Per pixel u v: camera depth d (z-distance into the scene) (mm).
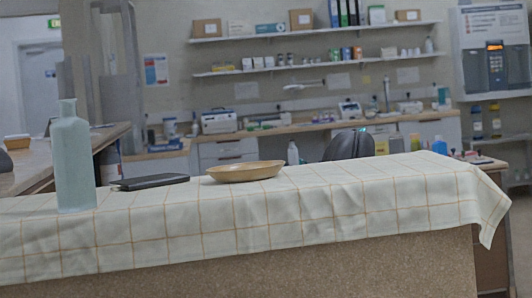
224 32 8891
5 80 13636
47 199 1801
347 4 9011
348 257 1676
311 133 9062
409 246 1700
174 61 8796
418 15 9085
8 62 13640
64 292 1571
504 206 1725
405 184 1660
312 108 9039
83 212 1556
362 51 9186
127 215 1557
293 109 8999
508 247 5380
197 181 1890
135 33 7657
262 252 1642
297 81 9052
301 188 1626
